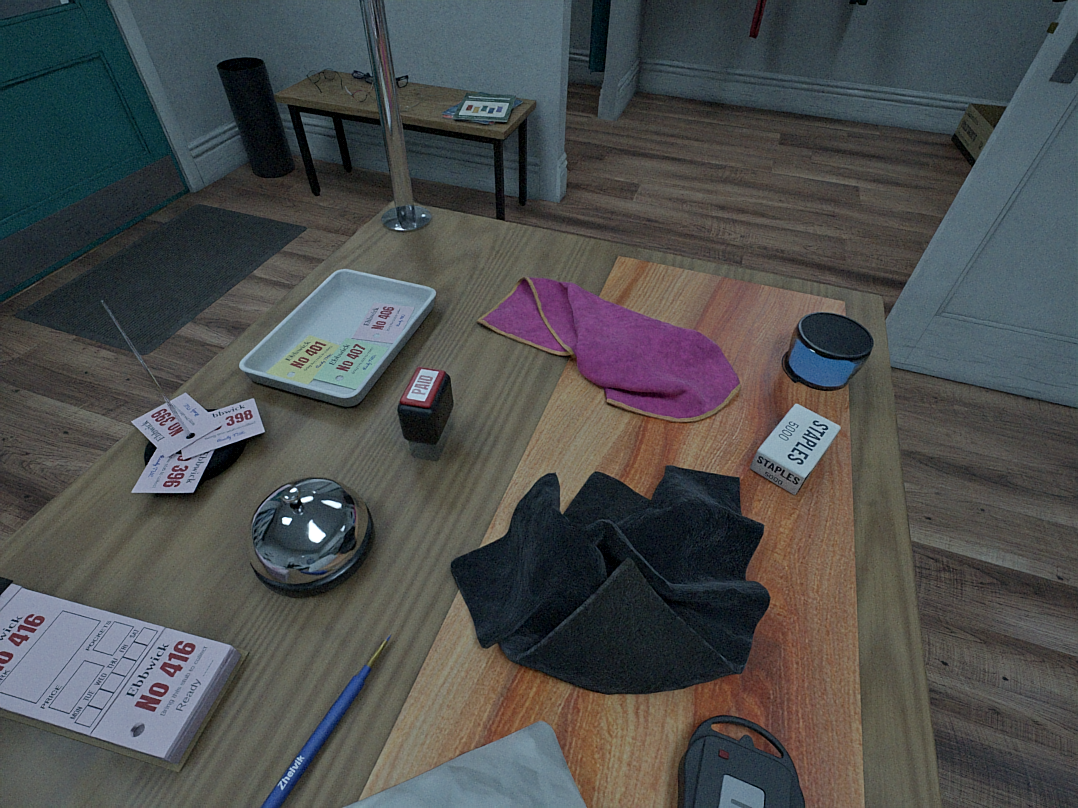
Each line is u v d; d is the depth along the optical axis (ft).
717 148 10.414
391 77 2.002
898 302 5.857
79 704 1.050
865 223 8.584
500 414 1.647
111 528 1.365
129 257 7.528
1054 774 3.646
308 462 1.513
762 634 1.212
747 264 7.733
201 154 8.791
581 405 1.670
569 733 1.075
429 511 1.415
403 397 1.387
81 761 1.033
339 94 7.803
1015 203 4.902
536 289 1.980
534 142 8.327
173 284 7.129
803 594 1.276
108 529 1.363
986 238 5.141
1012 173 4.741
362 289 2.026
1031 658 4.151
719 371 1.751
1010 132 4.562
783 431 1.504
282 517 1.211
